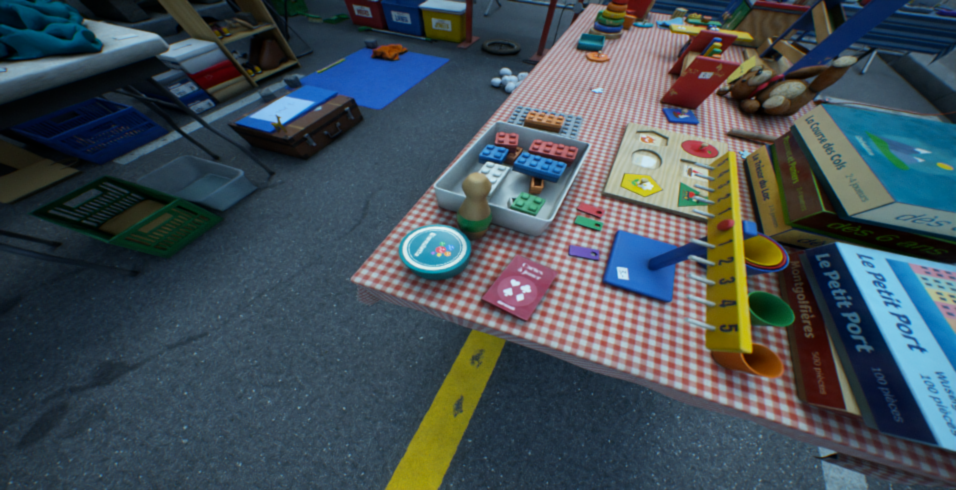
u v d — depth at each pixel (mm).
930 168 304
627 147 509
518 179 453
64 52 671
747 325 179
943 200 272
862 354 249
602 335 308
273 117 1388
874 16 531
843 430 264
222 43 1627
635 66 761
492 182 373
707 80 565
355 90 1937
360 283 333
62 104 706
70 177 1318
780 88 577
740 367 268
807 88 556
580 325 314
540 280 328
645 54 818
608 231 399
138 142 1464
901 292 268
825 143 359
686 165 494
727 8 970
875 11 525
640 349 301
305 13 2664
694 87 585
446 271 300
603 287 344
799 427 264
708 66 543
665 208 420
